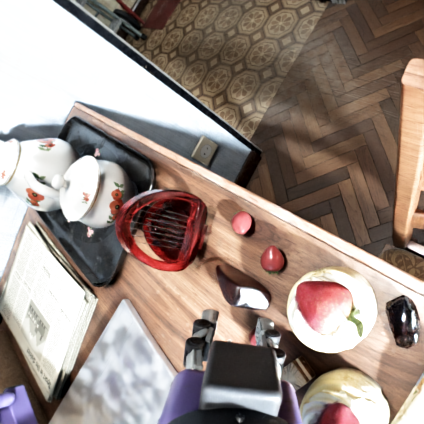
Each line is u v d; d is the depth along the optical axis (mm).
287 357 283
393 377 243
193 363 158
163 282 362
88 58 561
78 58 545
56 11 474
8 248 580
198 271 343
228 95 1392
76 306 397
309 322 220
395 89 1072
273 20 1382
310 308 217
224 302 322
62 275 425
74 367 410
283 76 1285
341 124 1133
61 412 389
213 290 330
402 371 242
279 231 311
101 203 342
